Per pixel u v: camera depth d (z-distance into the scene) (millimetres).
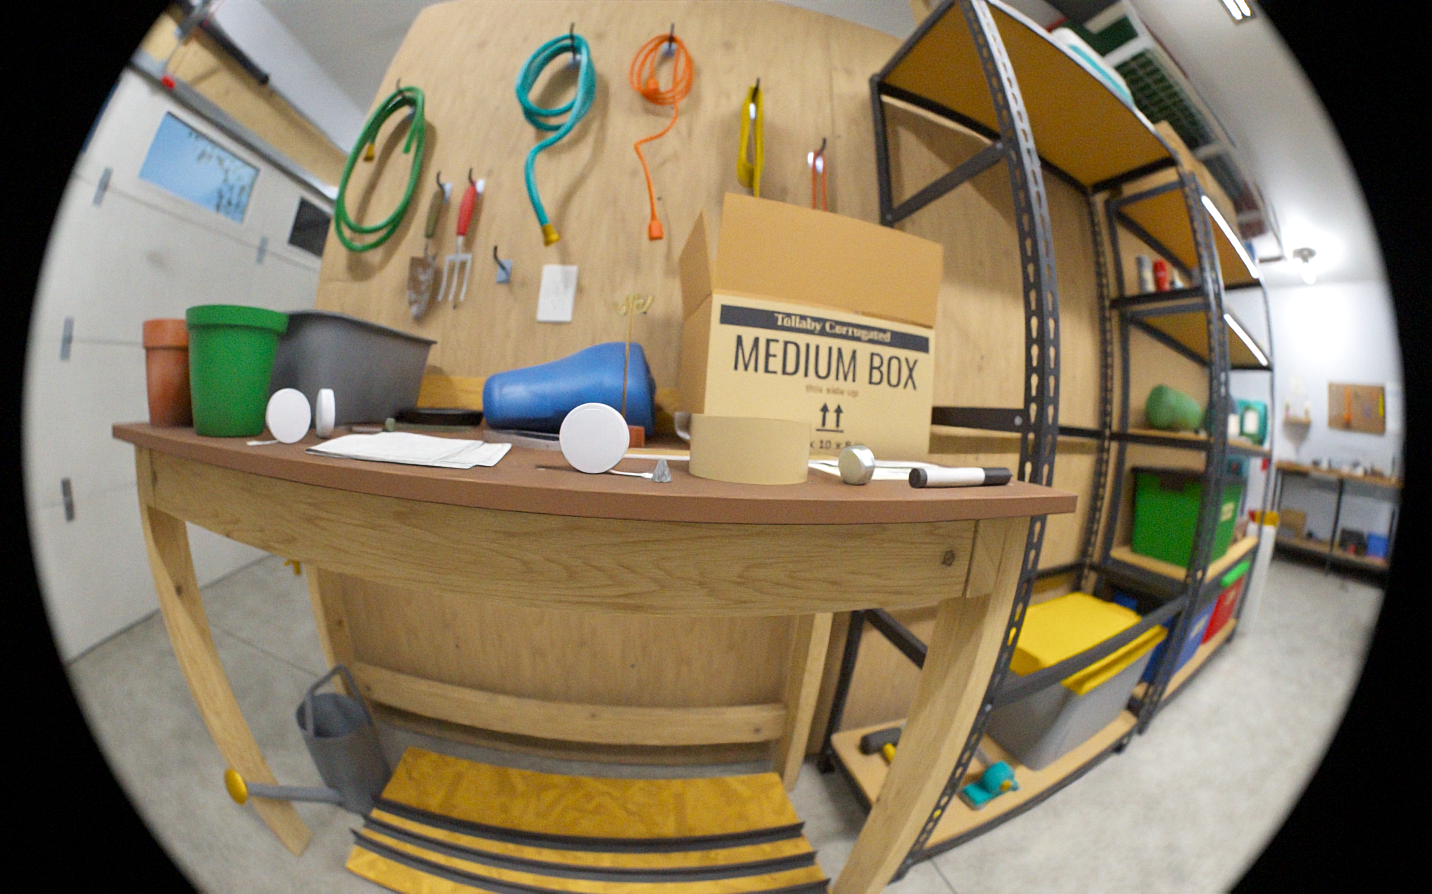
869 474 363
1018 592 488
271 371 335
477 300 829
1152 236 1093
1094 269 1046
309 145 1421
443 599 850
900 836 402
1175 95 632
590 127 835
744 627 954
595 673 911
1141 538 1019
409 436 405
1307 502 1253
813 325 574
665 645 930
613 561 329
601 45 817
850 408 593
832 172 922
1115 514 1089
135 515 559
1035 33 479
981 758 758
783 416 576
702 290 600
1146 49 551
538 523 319
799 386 577
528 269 841
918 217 960
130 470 550
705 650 944
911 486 367
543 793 717
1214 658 858
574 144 833
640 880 516
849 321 584
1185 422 953
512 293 840
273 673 783
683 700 945
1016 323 1021
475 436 538
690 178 877
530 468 335
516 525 317
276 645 922
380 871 333
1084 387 1081
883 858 412
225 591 1032
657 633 926
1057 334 475
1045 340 471
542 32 787
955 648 422
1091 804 542
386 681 758
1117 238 1032
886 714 1037
